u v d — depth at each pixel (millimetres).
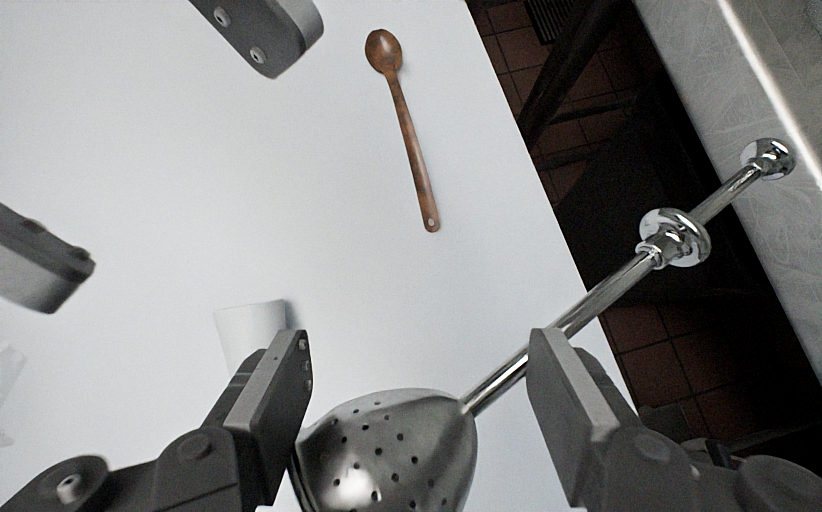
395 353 404
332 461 92
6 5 493
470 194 446
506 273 426
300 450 98
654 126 683
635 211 812
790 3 363
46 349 398
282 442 91
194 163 448
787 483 61
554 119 1088
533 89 926
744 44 319
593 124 1325
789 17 359
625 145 787
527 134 838
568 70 646
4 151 447
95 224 429
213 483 64
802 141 298
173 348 400
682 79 378
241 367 100
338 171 450
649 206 766
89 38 484
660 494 61
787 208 315
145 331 404
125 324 405
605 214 924
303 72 479
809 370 1076
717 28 333
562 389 87
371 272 423
